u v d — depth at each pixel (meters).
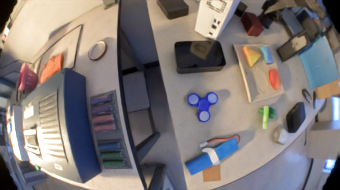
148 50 0.944
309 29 0.255
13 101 0.347
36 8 0.132
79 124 0.234
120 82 0.310
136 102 1.004
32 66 0.353
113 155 0.250
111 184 0.254
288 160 0.954
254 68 0.285
